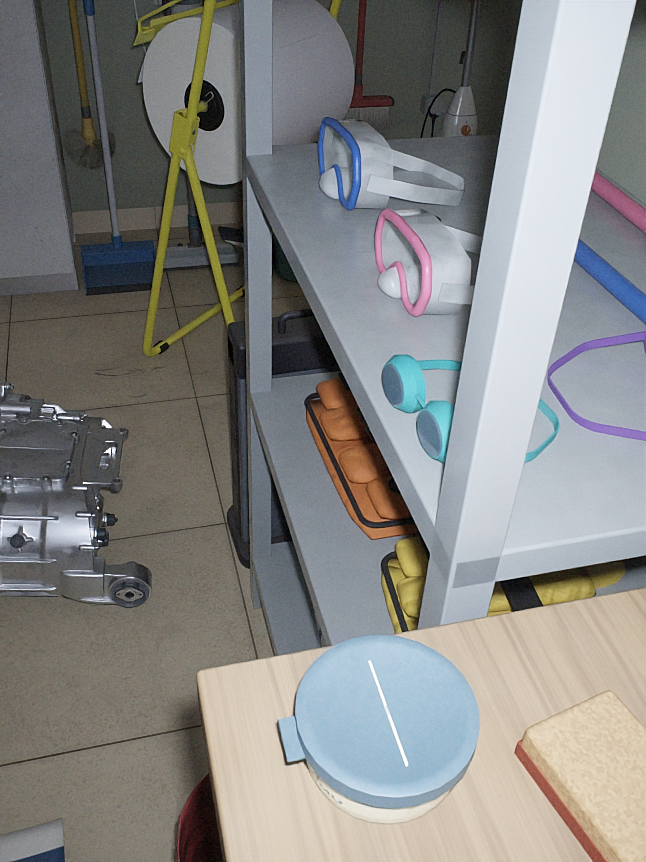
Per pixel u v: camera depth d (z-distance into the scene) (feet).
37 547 4.929
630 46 3.348
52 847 4.141
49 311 8.254
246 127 3.526
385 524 3.461
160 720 4.739
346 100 6.724
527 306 1.403
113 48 8.590
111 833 4.225
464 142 3.835
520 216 1.296
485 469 1.616
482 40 9.487
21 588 5.028
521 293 1.383
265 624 5.305
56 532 4.930
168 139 6.452
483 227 3.101
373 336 2.460
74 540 4.944
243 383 4.907
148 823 4.273
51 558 4.936
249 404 4.434
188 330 7.960
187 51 5.951
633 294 2.595
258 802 1.396
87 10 7.460
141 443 6.687
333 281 2.721
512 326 1.420
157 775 4.479
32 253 8.032
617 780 1.365
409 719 1.394
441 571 1.839
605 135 3.585
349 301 2.620
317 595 3.293
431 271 2.411
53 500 4.998
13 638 5.146
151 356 7.599
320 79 6.286
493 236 1.391
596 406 2.223
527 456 1.988
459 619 1.891
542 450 2.051
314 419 4.001
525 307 1.403
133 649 5.116
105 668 5.000
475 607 1.878
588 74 1.181
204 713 1.530
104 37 8.508
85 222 9.594
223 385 7.367
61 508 4.979
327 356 4.965
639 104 3.337
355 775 1.303
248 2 3.237
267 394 4.352
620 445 2.093
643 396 2.268
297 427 4.140
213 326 8.148
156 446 6.664
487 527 1.722
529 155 1.242
